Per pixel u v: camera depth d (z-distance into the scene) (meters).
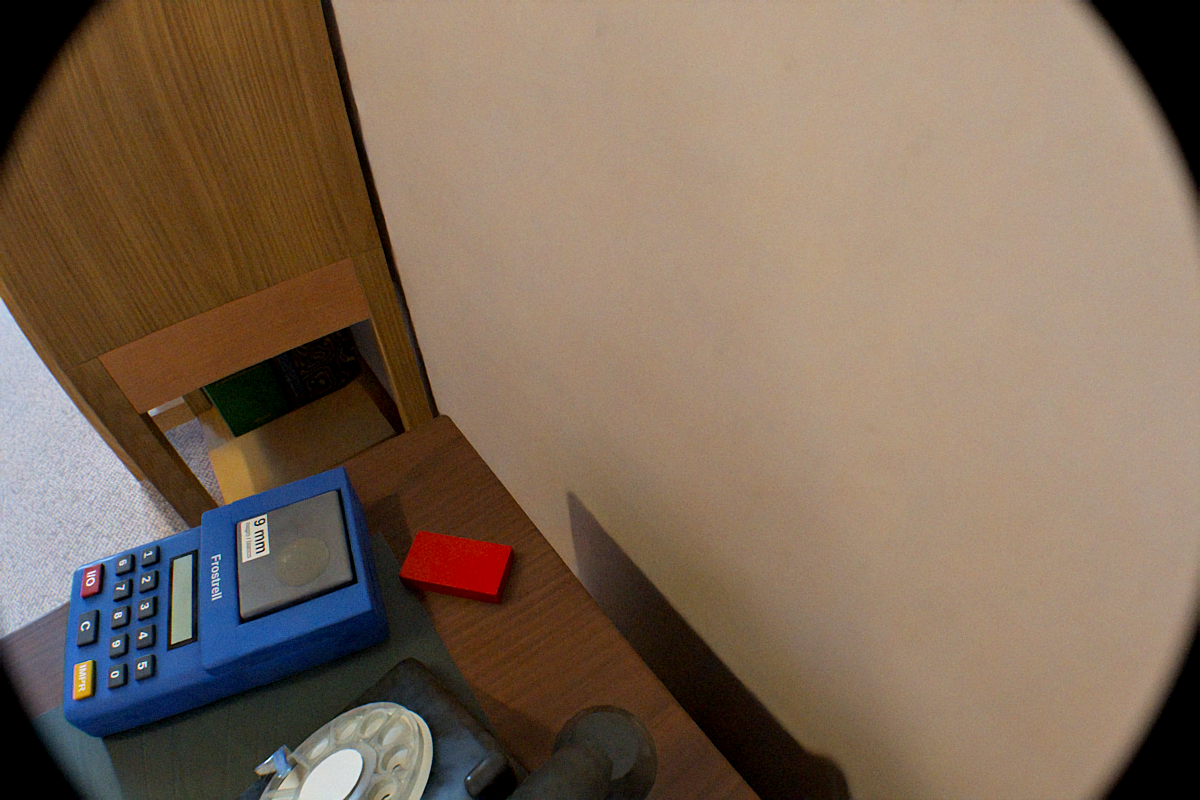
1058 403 0.170
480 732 0.230
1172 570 0.153
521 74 0.337
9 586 1.102
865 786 0.370
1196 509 0.141
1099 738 0.197
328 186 0.664
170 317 0.630
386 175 0.650
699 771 0.274
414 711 0.255
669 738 0.286
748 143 0.228
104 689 0.260
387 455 0.426
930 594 0.251
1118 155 0.127
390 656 0.317
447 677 0.309
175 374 0.672
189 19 0.475
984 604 0.227
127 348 0.616
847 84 0.182
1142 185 0.124
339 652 0.308
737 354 0.292
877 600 0.284
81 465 1.375
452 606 0.340
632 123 0.279
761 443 0.307
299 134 0.608
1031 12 0.127
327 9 0.575
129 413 0.658
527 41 0.317
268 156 0.601
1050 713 0.216
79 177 0.490
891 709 0.311
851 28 0.172
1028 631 0.213
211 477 1.353
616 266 0.347
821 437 0.268
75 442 1.435
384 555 0.364
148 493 1.314
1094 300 0.148
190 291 0.629
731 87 0.222
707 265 0.281
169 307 0.623
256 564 0.306
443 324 0.725
